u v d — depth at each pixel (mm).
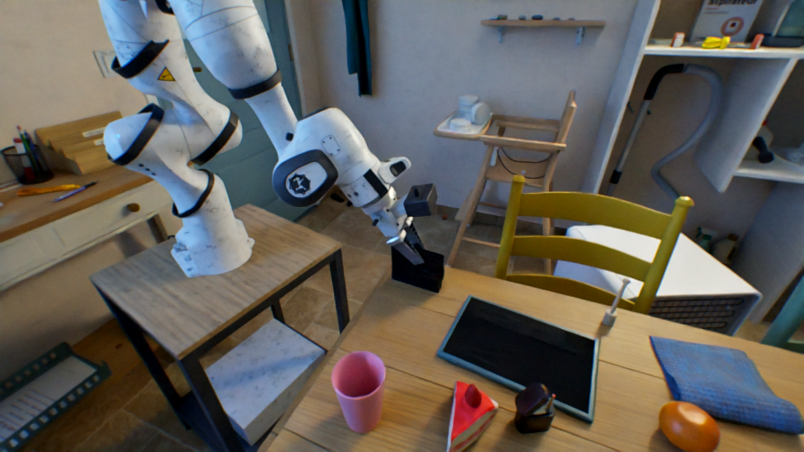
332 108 581
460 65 1989
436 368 586
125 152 660
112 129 662
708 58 1578
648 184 1924
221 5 480
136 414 1293
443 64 2021
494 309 686
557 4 1687
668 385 560
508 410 526
